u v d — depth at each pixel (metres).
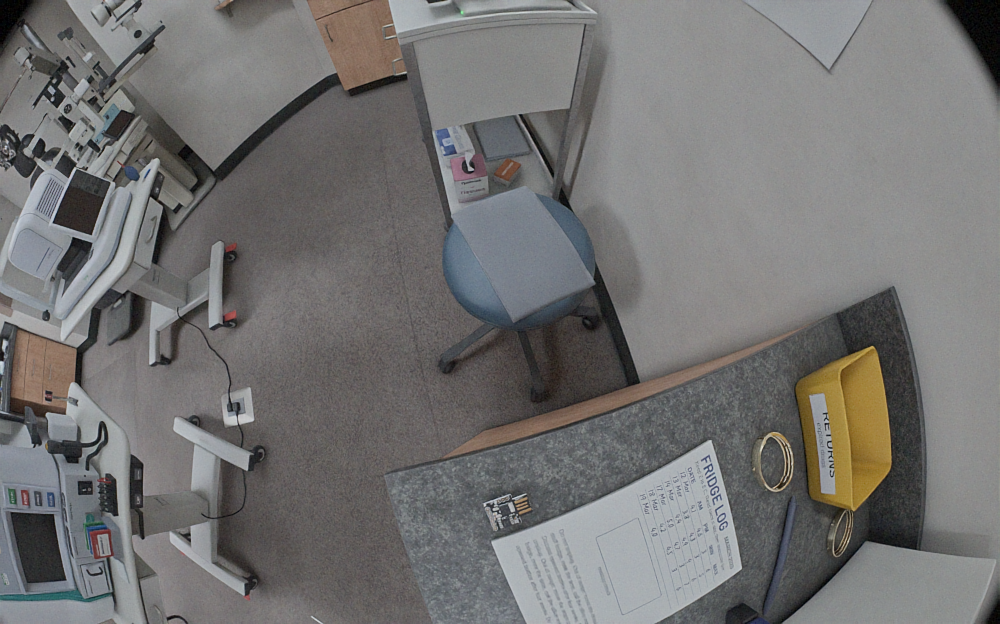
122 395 1.166
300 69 1.340
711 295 0.560
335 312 1.211
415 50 0.467
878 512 0.177
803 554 0.202
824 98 0.169
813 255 0.293
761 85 0.253
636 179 0.689
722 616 0.197
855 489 0.173
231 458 0.949
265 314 1.226
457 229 0.691
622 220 0.831
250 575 0.920
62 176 0.307
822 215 0.256
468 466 0.251
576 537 0.228
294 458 1.080
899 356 0.166
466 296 0.660
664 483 0.234
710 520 0.222
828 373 0.198
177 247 1.377
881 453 0.169
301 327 1.203
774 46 0.191
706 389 0.256
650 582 0.213
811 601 0.167
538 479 0.246
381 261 1.254
